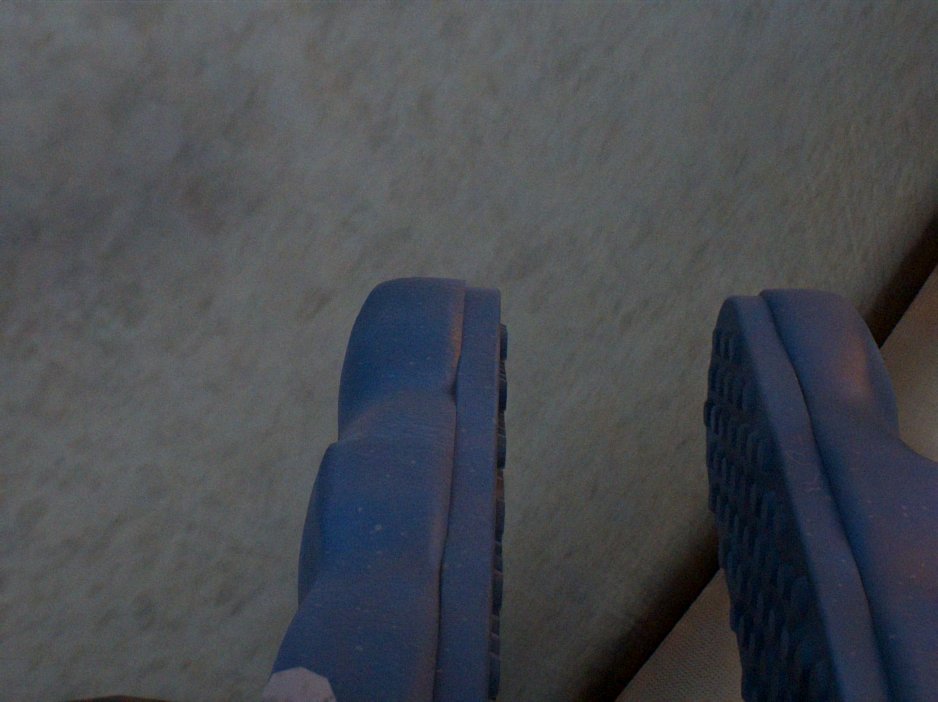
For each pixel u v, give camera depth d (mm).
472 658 79
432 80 202
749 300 119
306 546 96
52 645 205
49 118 155
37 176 158
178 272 183
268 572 239
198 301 189
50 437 181
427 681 77
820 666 76
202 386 199
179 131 171
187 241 181
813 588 82
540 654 372
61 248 166
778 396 104
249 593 238
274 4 171
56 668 209
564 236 254
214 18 165
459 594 85
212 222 183
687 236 296
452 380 111
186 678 239
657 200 276
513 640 349
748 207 314
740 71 275
